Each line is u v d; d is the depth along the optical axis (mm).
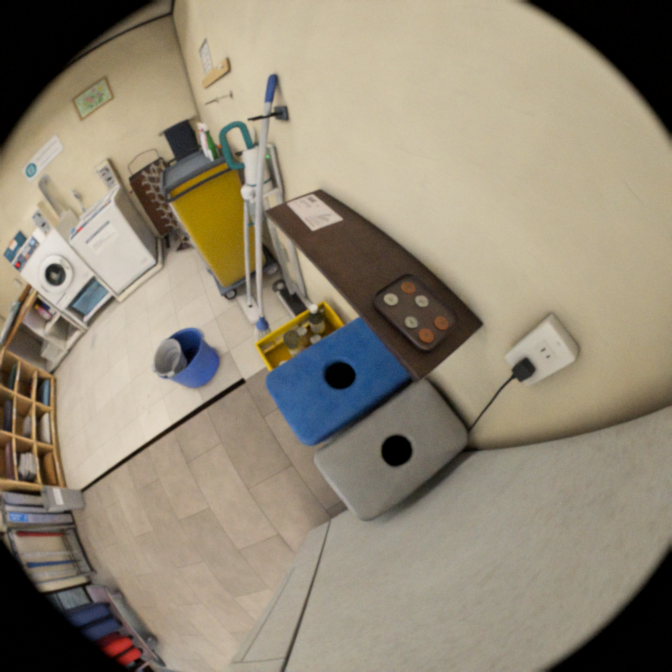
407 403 590
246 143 560
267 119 426
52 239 719
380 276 415
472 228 283
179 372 1128
